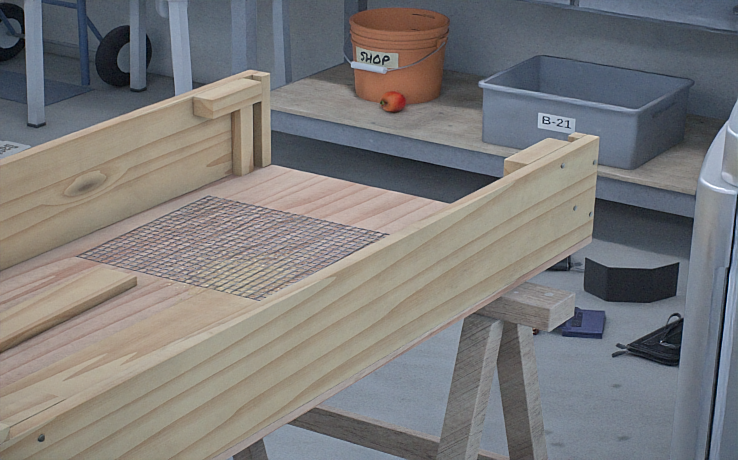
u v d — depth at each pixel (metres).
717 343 2.866
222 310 2.590
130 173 2.926
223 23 5.608
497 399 3.793
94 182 2.862
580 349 4.017
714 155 2.884
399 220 2.958
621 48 4.955
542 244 2.783
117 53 5.609
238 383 2.234
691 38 4.840
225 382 2.211
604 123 4.419
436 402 3.777
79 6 5.532
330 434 3.237
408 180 4.968
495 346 2.757
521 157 2.747
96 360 2.439
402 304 2.497
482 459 3.083
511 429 2.956
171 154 2.996
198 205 3.003
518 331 2.805
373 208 3.005
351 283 2.378
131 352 2.462
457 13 5.174
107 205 2.902
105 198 2.894
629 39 4.933
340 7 5.368
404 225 2.938
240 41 4.834
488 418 3.716
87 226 2.877
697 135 4.681
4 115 5.423
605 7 4.255
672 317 4.177
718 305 2.838
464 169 4.640
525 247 2.741
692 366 2.891
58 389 2.360
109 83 5.643
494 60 5.171
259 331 2.239
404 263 2.472
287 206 3.008
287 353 2.302
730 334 2.856
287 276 2.743
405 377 3.880
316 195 3.055
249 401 2.263
